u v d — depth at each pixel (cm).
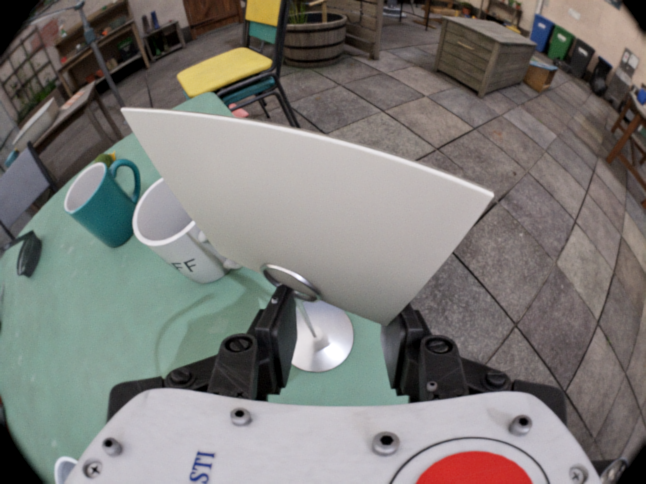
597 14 161.2
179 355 21.6
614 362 69.2
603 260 100.4
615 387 61.6
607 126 196.6
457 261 105.3
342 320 23.2
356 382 20.7
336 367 21.5
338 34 175.1
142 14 213.2
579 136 166.5
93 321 22.7
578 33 241.7
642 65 134.8
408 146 141.8
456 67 178.1
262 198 5.7
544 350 81.7
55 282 25.0
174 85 206.8
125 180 34.4
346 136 146.3
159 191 21.4
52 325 21.5
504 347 85.1
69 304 23.5
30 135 75.1
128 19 201.2
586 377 70.3
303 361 21.3
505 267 102.8
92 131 185.0
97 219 22.7
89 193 25.2
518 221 115.3
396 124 152.7
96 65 221.3
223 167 5.3
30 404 13.9
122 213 26.0
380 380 20.7
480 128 154.7
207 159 5.3
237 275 26.0
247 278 25.9
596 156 153.1
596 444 48.5
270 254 8.7
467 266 103.9
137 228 18.3
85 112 98.4
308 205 5.2
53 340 20.4
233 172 5.3
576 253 104.0
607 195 127.9
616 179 139.4
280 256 8.4
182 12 253.8
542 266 101.9
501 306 94.2
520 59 164.8
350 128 150.3
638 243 104.3
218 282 25.7
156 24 233.0
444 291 99.0
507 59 152.8
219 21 305.8
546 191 126.4
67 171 155.3
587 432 54.6
